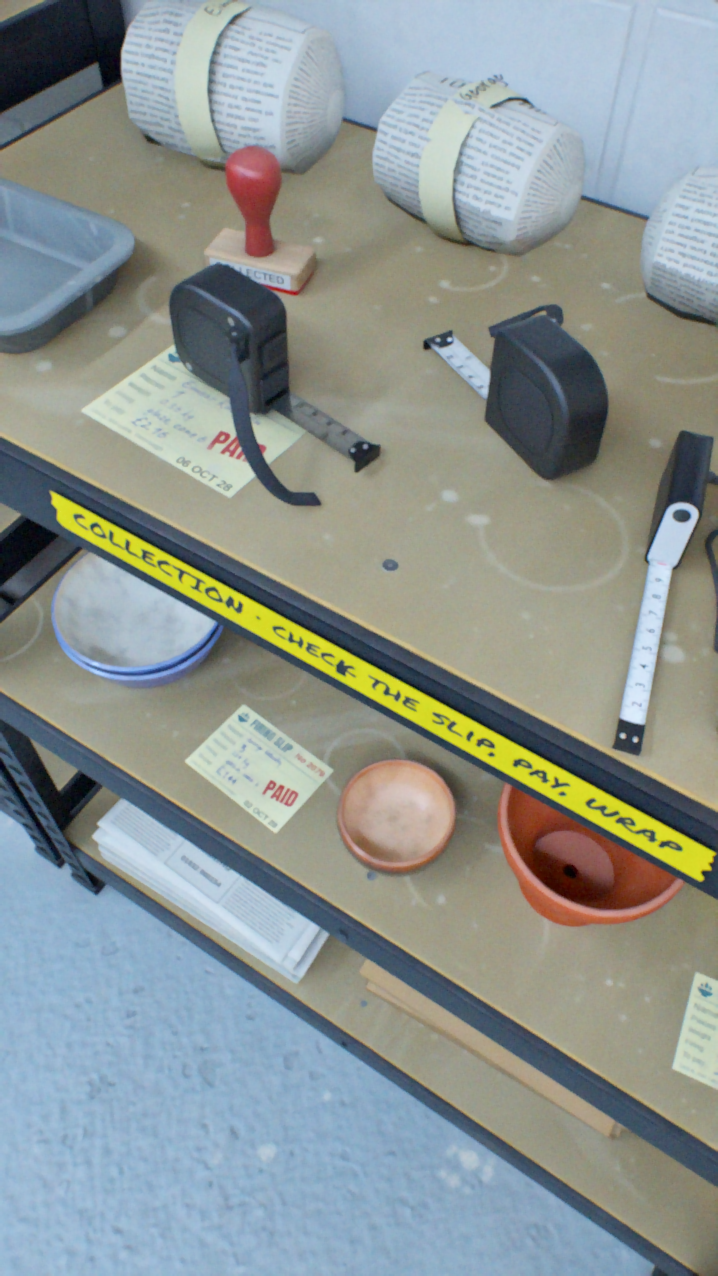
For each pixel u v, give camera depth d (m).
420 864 0.700
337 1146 1.085
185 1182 1.061
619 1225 0.925
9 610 0.890
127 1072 1.129
